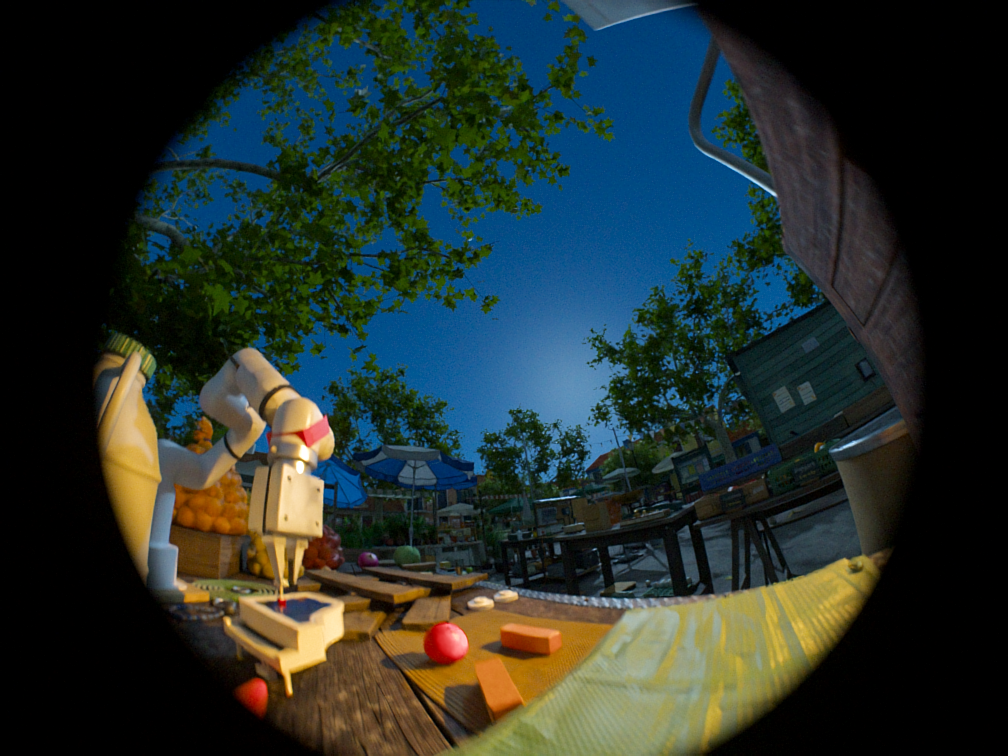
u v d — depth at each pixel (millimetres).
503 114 1649
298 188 2298
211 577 308
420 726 99
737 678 69
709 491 1301
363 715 99
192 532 327
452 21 1100
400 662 202
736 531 915
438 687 157
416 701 132
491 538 5345
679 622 173
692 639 135
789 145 103
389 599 371
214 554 344
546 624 311
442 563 2711
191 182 3353
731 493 969
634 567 3014
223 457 358
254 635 124
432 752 72
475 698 141
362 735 76
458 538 4779
